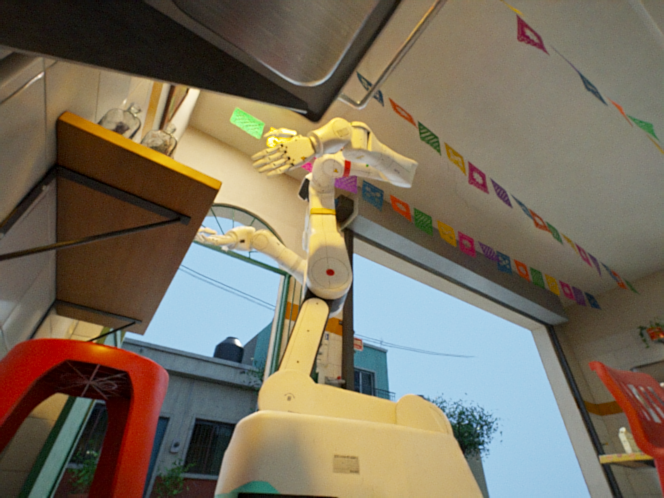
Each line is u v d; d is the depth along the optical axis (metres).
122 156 0.676
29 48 0.353
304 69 0.491
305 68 0.490
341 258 1.172
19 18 0.366
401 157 1.166
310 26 0.448
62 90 0.599
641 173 3.356
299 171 3.470
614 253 4.350
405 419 0.848
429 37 2.468
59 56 0.369
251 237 1.347
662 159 3.221
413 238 3.649
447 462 0.748
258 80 0.572
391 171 1.155
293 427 0.672
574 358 5.031
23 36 0.356
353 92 2.806
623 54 2.517
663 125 2.949
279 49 0.471
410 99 2.838
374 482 0.646
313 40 0.461
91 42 0.406
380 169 1.135
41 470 1.152
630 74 2.626
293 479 0.613
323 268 1.133
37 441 1.509
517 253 4.413
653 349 4.355
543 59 2.561
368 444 0.695
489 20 2.373
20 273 0.769
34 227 0.735
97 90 0.746
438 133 3.079
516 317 4.853
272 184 3.294
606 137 3.058
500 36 2.449
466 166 3.356
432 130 3.057
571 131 3.022
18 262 0.733
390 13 0.537
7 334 0.856
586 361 4.929
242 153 3.285
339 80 0.636
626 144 3.107
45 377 0.681
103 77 0.748
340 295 1.117
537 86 2.720
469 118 2.955
